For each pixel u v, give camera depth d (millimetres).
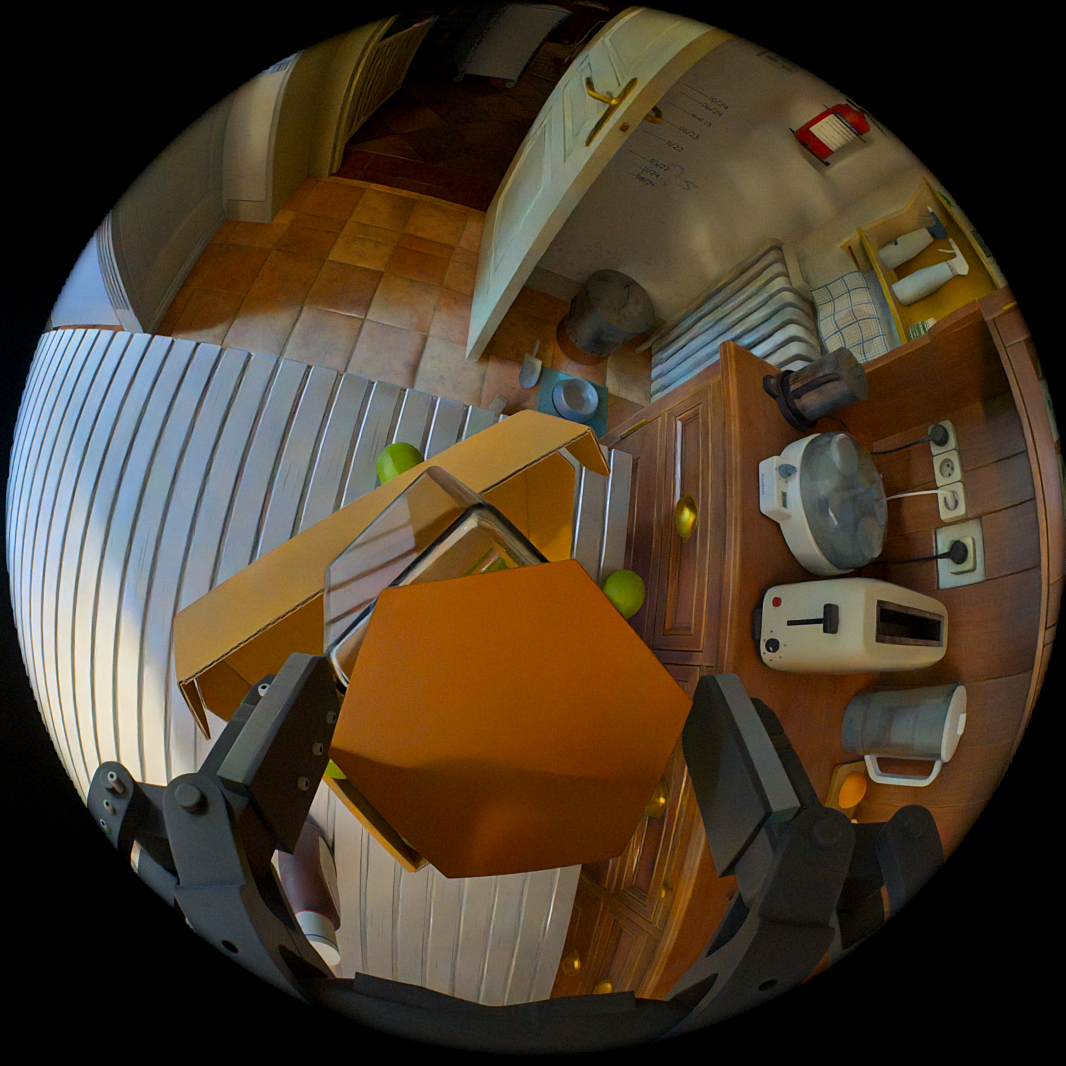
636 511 943
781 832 55
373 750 69
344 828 474
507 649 71
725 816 67
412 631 71
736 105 768
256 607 229
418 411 614
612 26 652
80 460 407
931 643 557
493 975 479
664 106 848
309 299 1361
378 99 1487
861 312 828
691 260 1436
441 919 484
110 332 439
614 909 652
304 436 550
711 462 756
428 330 1511
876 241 811
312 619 332
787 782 60
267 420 533
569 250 1495
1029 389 307
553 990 685
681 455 850
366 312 1433
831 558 692
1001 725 413
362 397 588
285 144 1034
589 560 670
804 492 691
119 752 372
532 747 70
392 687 70
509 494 411
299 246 1372
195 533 475
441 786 68
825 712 674
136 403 457
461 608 72
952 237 582
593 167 753
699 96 778
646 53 528
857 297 848
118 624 415
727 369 728
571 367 1696
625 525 704
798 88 586
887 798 626
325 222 1424
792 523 653
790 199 1048
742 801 63
